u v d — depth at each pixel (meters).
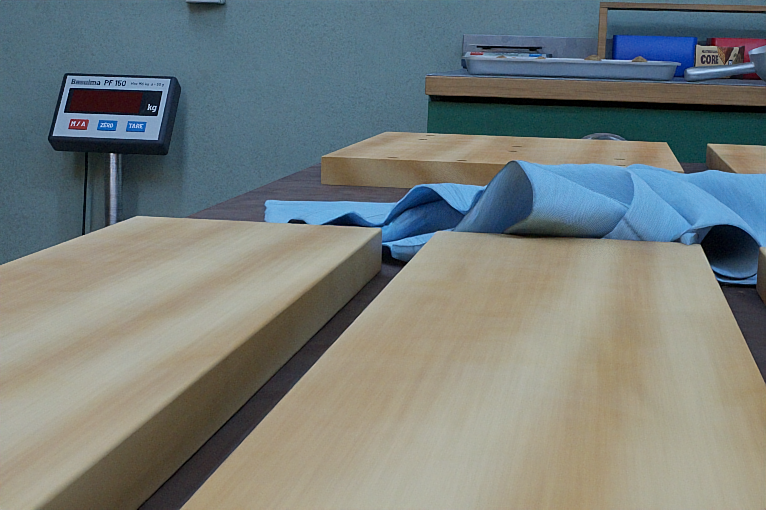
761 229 0.624
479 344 0.355
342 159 0.903
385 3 2.896
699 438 0.275
